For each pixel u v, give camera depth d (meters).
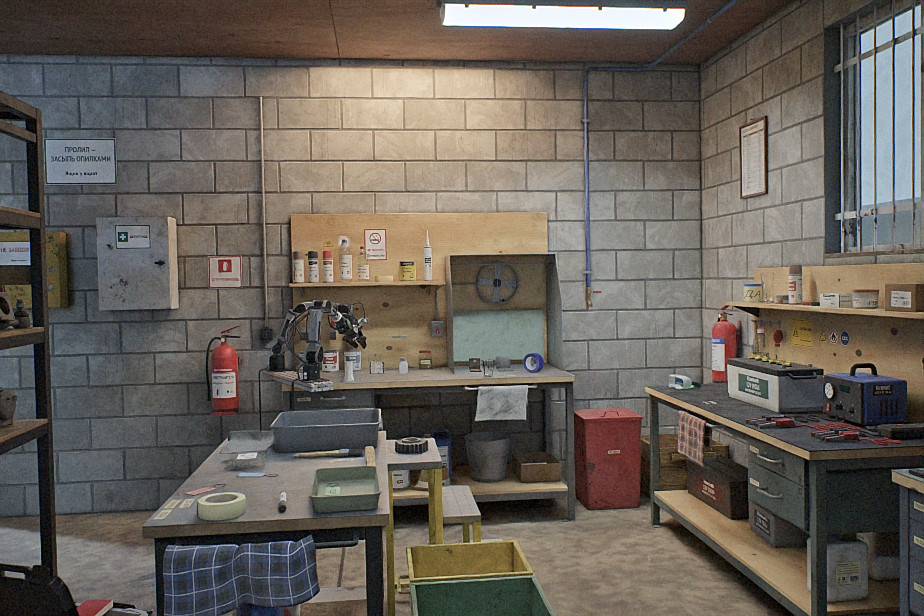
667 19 4.018
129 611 3.145
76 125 4.772
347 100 4.952
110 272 4.647
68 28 4.259
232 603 1.779
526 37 4.568
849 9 3.562
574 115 5.121
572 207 5.138
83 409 4.826
